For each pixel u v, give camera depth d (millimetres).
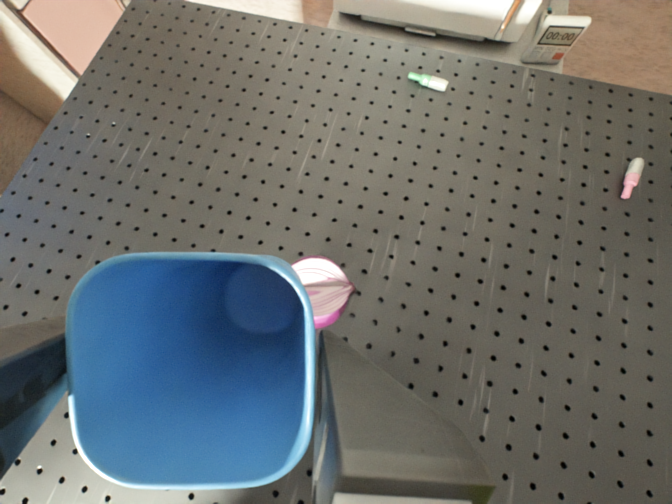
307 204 356
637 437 279
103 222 356
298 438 83
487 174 361
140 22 448
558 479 271
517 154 367
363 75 408
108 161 380
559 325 309
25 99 1111
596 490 268
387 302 320
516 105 388
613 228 337
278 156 376
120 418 89
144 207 360
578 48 792
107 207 362
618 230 336
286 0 889
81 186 371
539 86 395
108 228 354
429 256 334
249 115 395
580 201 348
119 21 450
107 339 86
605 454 276
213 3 963
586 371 296
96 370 83
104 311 84
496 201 350
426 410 63
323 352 87
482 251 334
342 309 274
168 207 360
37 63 877
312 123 388
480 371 299
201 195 363
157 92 410
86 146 388
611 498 266
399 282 326
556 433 281
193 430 98
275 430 95
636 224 338
